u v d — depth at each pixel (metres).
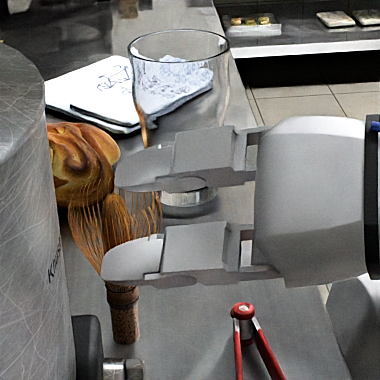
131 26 1.295
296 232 0.389
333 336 0.606
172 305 0.646
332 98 3.074
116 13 1.362
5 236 0.349
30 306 0.379
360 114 2.934
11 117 0.366
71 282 0.679
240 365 0.545
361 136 0.404
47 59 1.171
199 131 0.446
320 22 3.248
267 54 3.033
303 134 0.413
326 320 0.623
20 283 0.367
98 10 1.381
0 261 0.348
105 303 0.652
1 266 0.349
